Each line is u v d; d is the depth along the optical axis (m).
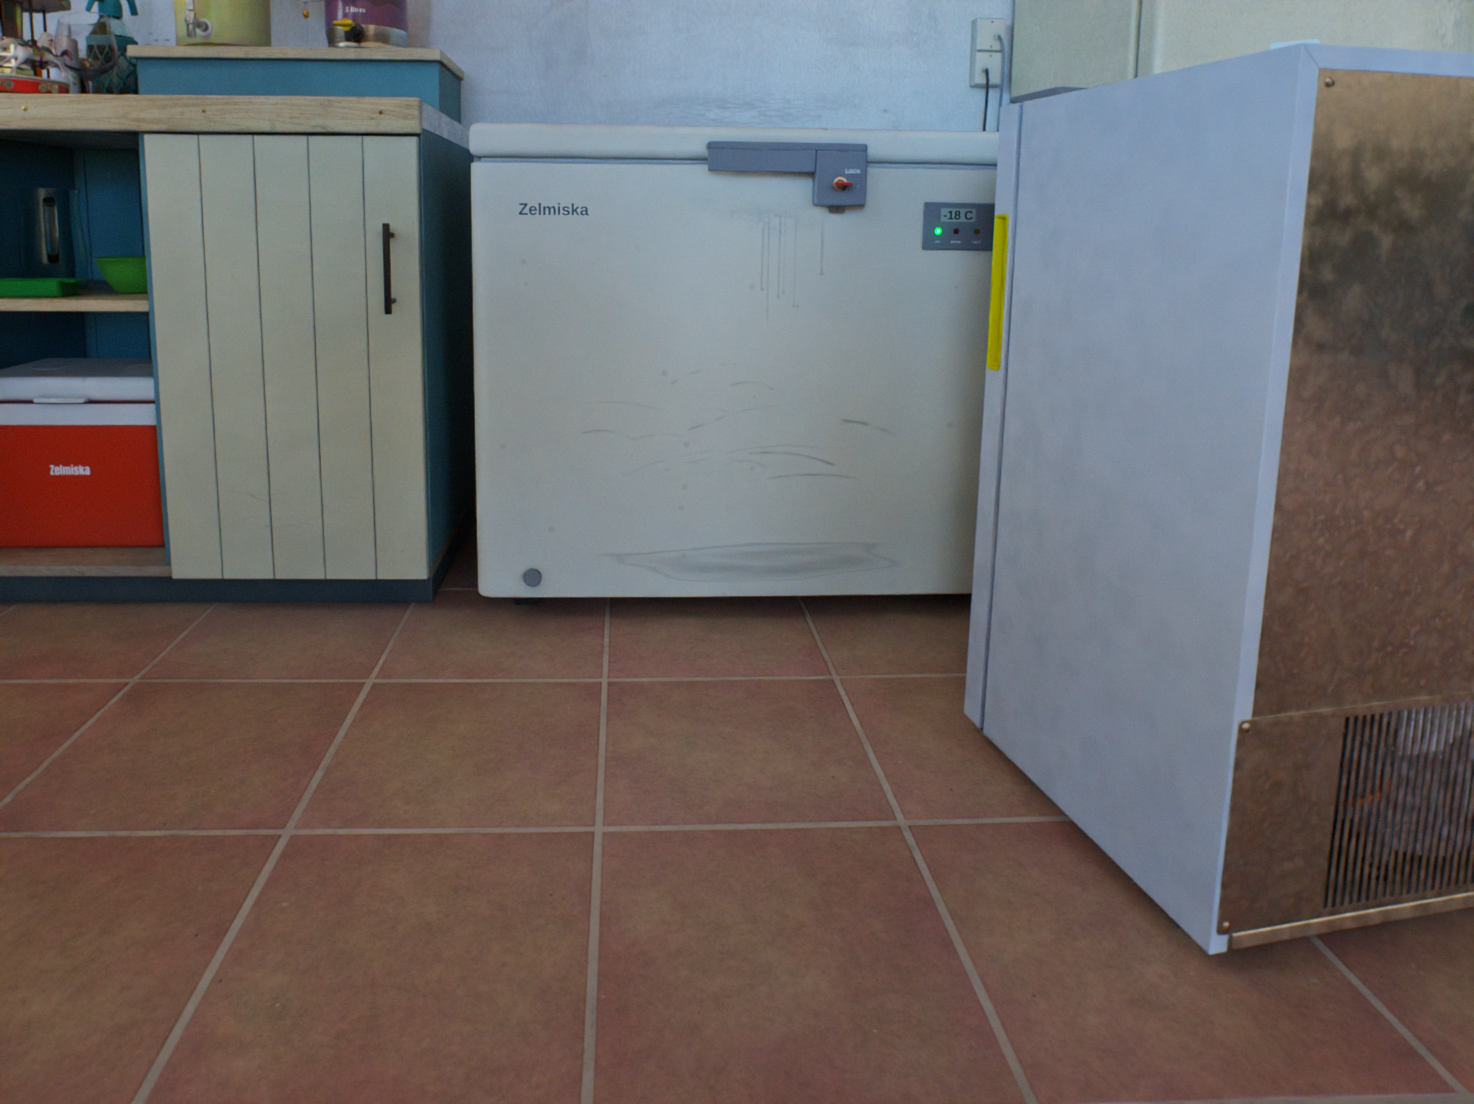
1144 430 0.944
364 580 1.696
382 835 1.052
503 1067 0.762
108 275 1.696
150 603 1.681
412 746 1.235
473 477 2.119
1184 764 0.894
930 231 1.559
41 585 1.673
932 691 1.397
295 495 1.608
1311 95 0.764
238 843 1.034
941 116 2.133
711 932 0.912
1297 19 1.502
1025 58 1.994
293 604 1.688
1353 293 0.800
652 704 1.354
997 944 0.899
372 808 1.101
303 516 1.614
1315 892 0.883
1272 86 0.784
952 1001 0.832
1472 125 0.802
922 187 1.552
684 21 2.081
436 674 1.435
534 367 1.567
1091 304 1.023
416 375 1.589
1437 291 0.818
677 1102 0.733
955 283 1.577
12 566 1.626
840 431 1.604
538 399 1.575
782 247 1.557
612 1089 0.744
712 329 1.570
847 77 2.112
